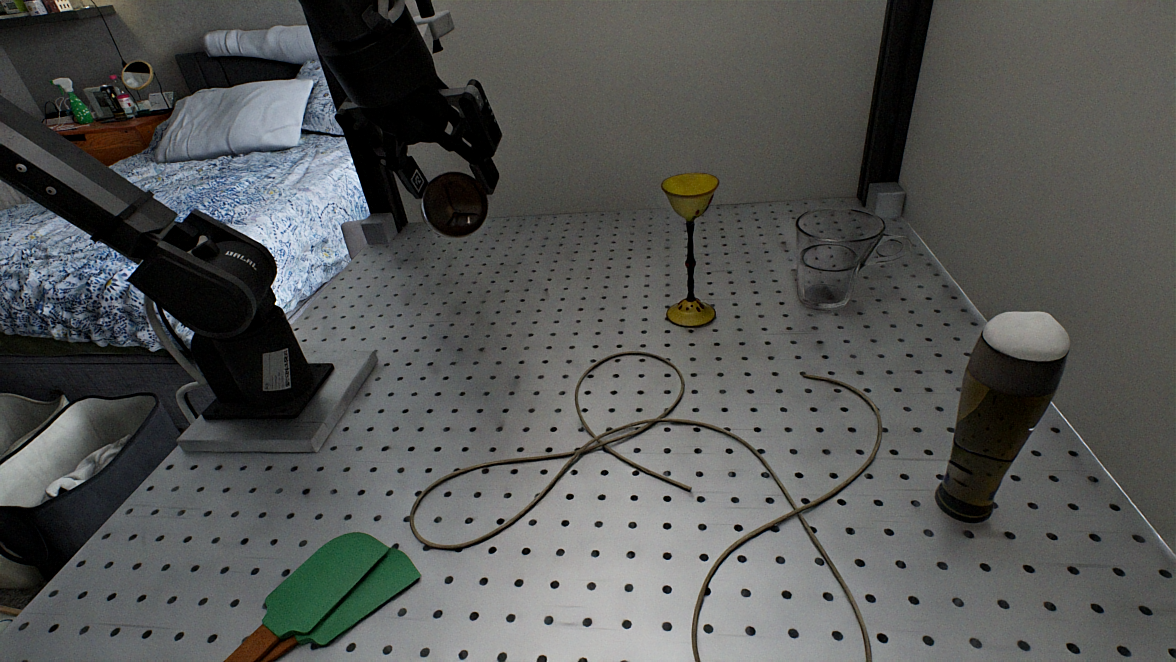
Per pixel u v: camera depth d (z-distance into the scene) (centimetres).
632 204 91.4
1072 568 37.2
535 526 44.2
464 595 40.1
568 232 87.6
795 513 42.0
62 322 168.2
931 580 37.4
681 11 75.8
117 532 48.3
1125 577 36.2
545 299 72.0
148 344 166.8
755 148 84.5
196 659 38.4
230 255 51.2
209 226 52.5
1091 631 33.8
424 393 59.1
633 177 89.0
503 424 54.0
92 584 44.3
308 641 38.4
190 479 52.5
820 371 55.2
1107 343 42.2
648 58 79.4
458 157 90.4
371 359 63.2
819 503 43.1
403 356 65.1
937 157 68.7
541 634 37.3
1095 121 42.9
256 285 51.4
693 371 57.3
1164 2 36.7
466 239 89.6
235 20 309.3
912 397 51.1
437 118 49.3
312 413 55.9
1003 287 55.5
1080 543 38.3
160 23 315.8
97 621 41.6
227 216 196.2
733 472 46.5
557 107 84.5
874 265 70.0
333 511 47.6
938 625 35.0
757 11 74.8
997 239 56.4
